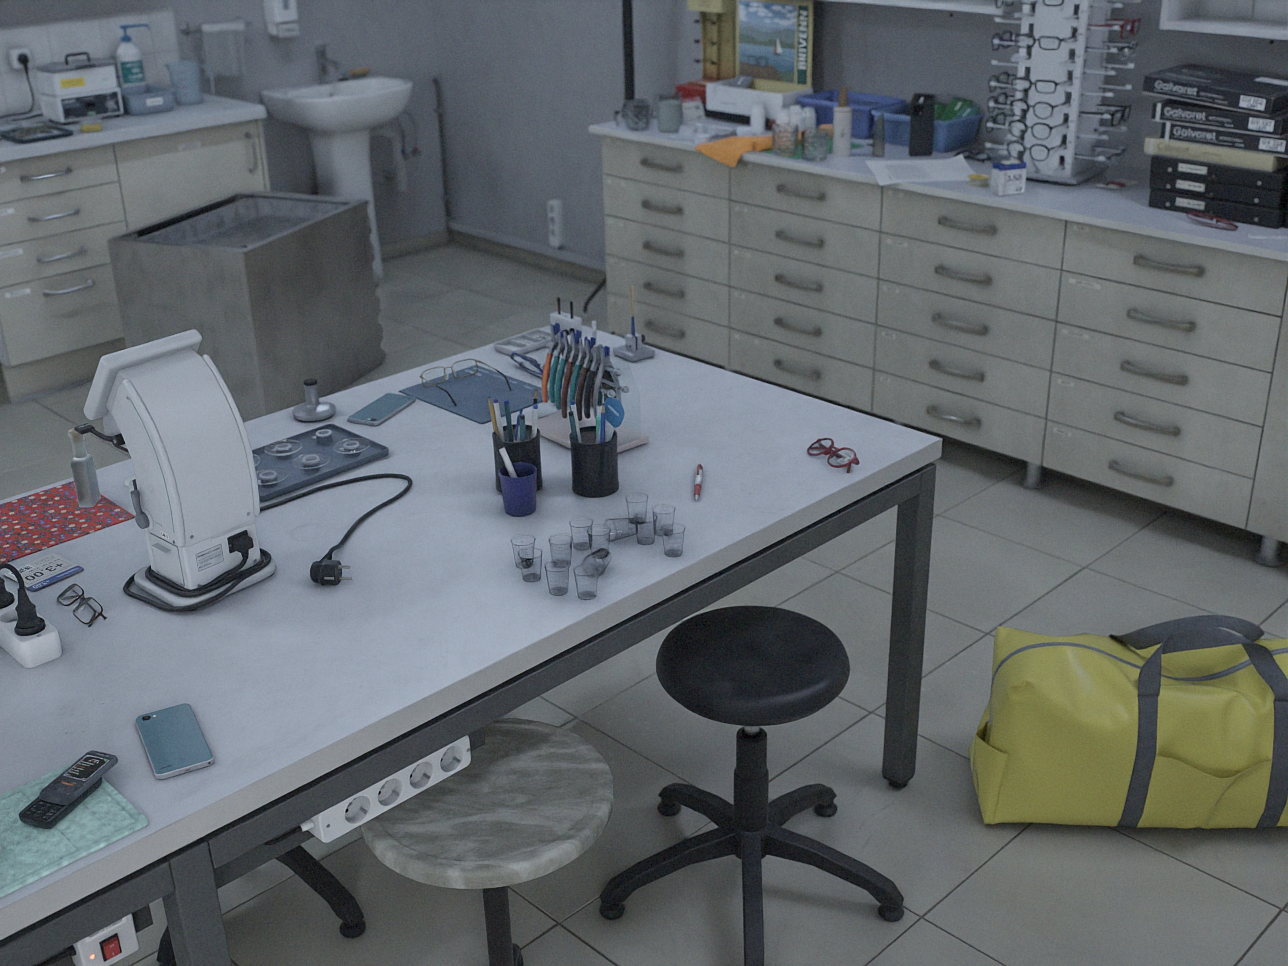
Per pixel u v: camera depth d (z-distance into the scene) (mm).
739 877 2636
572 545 2213
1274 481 3559
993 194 3904
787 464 2477
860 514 2452
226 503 2045
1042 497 4088
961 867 2648
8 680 1886
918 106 4294
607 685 3236
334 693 1844
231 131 5158
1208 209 3630
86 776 1647
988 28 4400
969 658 3311
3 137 4735
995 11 4146
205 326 4546
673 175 4726
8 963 1508
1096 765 2649
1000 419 4095
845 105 4325
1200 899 2554
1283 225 3545
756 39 4882
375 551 2207
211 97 5381
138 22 5371
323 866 2540
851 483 2401
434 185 6581
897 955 2445
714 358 4858
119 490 2431
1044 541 3839
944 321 4087
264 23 5750
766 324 4636
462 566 2157
